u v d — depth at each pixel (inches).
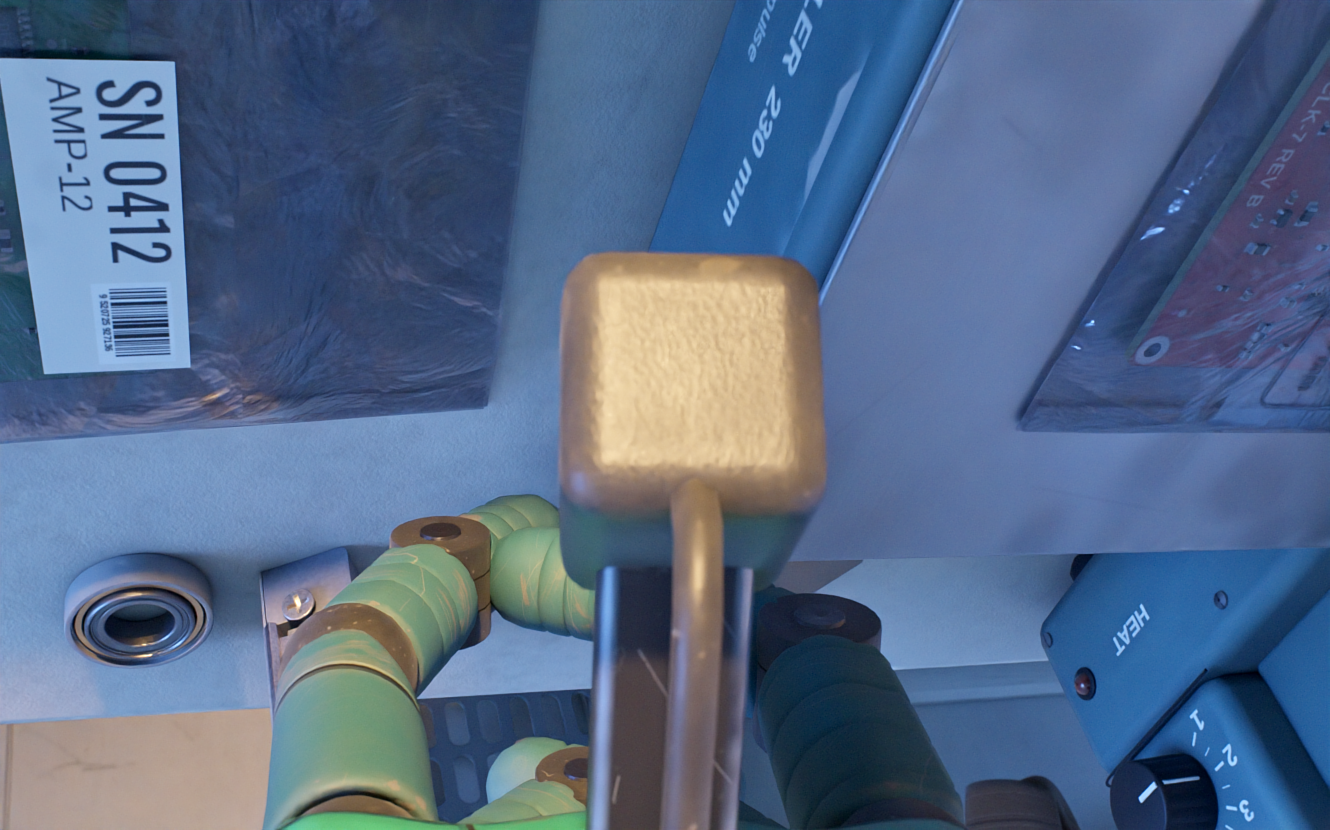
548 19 9.36
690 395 3.66
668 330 3.71
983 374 9.23
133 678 13.18
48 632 12.41
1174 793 13.58
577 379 3.68
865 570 15.12
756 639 7.91
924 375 9.08
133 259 9.14
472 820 8.67
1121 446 10.24
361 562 12.85
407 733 6.72
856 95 7.69
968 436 9.67
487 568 8.99
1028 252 8.50
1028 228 8.35
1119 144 8.05
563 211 10.55
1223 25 7.62
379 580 8.22
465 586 8.63
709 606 3.34
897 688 7.19
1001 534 10.67
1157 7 7.41
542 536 9.03
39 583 11.94
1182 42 7.63
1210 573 13.83
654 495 3.60
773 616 7.88
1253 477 11.03
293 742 6.58
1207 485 10.94
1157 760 13.88
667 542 3.85
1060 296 8.87
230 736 57.81
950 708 76.96
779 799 69.83
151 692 13.41
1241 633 13.61
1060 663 15.90
